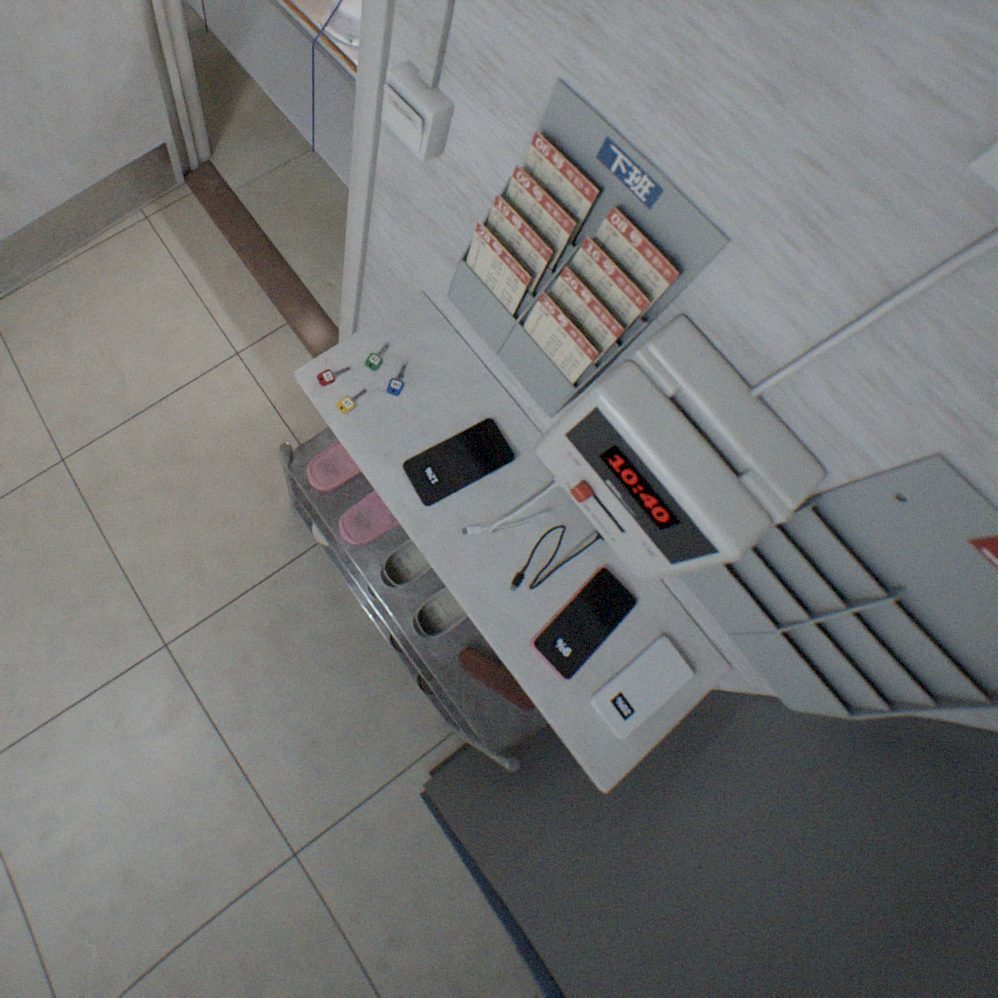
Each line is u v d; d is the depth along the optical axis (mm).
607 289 648
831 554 568
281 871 1450
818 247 456
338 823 1502
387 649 1696
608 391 587
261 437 1947
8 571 1743
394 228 1081
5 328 2074
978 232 358
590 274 660
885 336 442
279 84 2254
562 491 965
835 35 372
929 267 392
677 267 589
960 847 466
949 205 364
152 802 1506
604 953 601
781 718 744
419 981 1360
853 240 429
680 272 589
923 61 339
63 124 1786
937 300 397
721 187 507
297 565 1788
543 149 641
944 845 474
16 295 2128
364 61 855
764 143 453
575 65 574
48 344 2054
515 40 621
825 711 621
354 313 1445
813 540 580
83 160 1936
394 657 1687
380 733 1601
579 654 854
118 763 1543
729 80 452
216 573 1771
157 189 2265
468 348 1065
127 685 1629
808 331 500
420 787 1544
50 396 1978
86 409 1965
